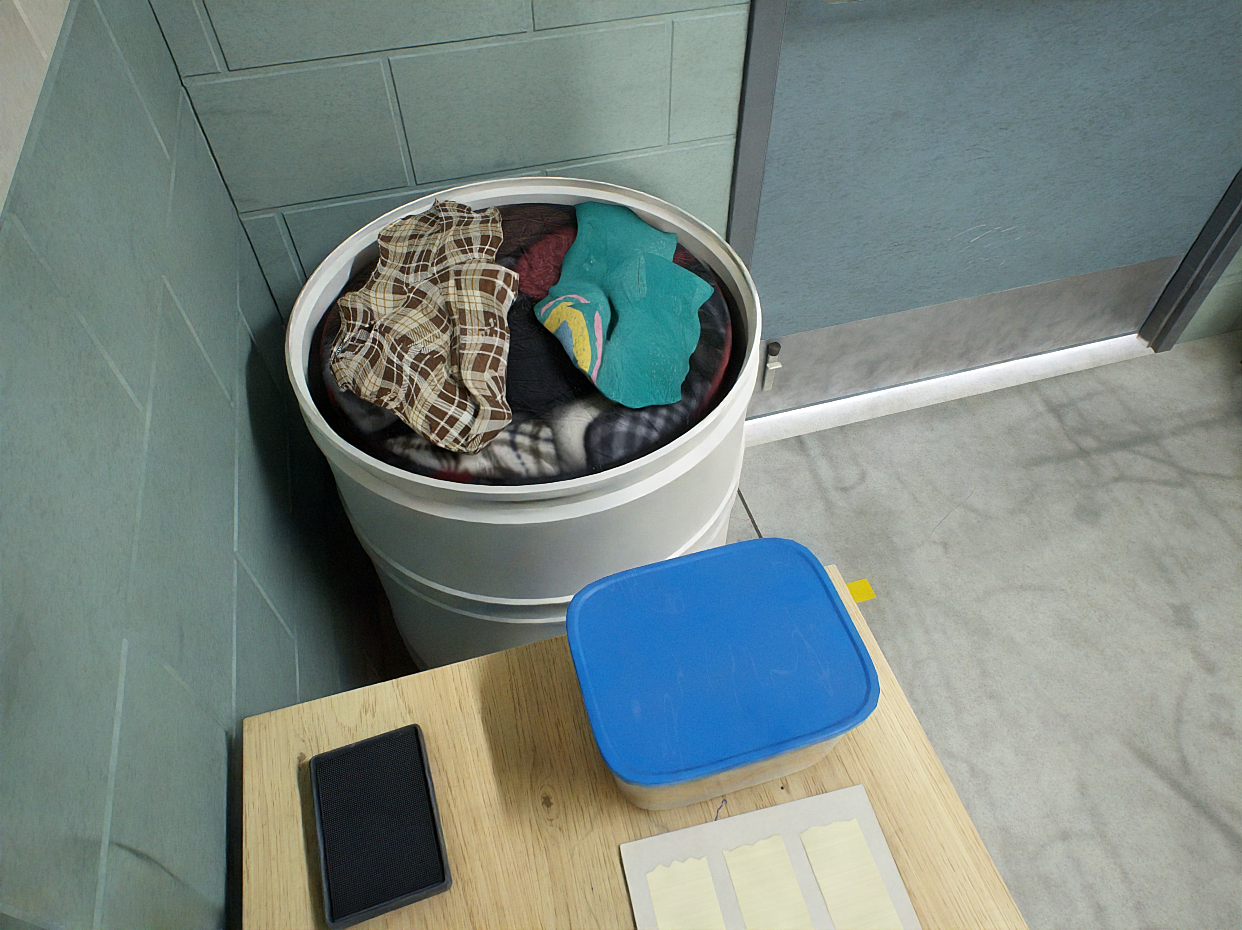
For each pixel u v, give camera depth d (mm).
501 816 653
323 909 612
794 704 607
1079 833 1444
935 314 1939
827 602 661
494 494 842
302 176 1214
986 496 1911
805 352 1909
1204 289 2052
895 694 715
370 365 922
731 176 1426
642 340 936
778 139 1462
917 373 2091
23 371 517
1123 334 2223
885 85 1442
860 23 1342
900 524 1862
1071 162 1701
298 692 979
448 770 676
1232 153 1816
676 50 1231
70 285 611
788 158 1498
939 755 1532
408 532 951
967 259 1831
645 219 1194
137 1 957
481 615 1049
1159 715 1578
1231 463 1969
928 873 625
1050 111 1587
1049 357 2197
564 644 747
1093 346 2223
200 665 696
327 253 1318
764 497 1912
